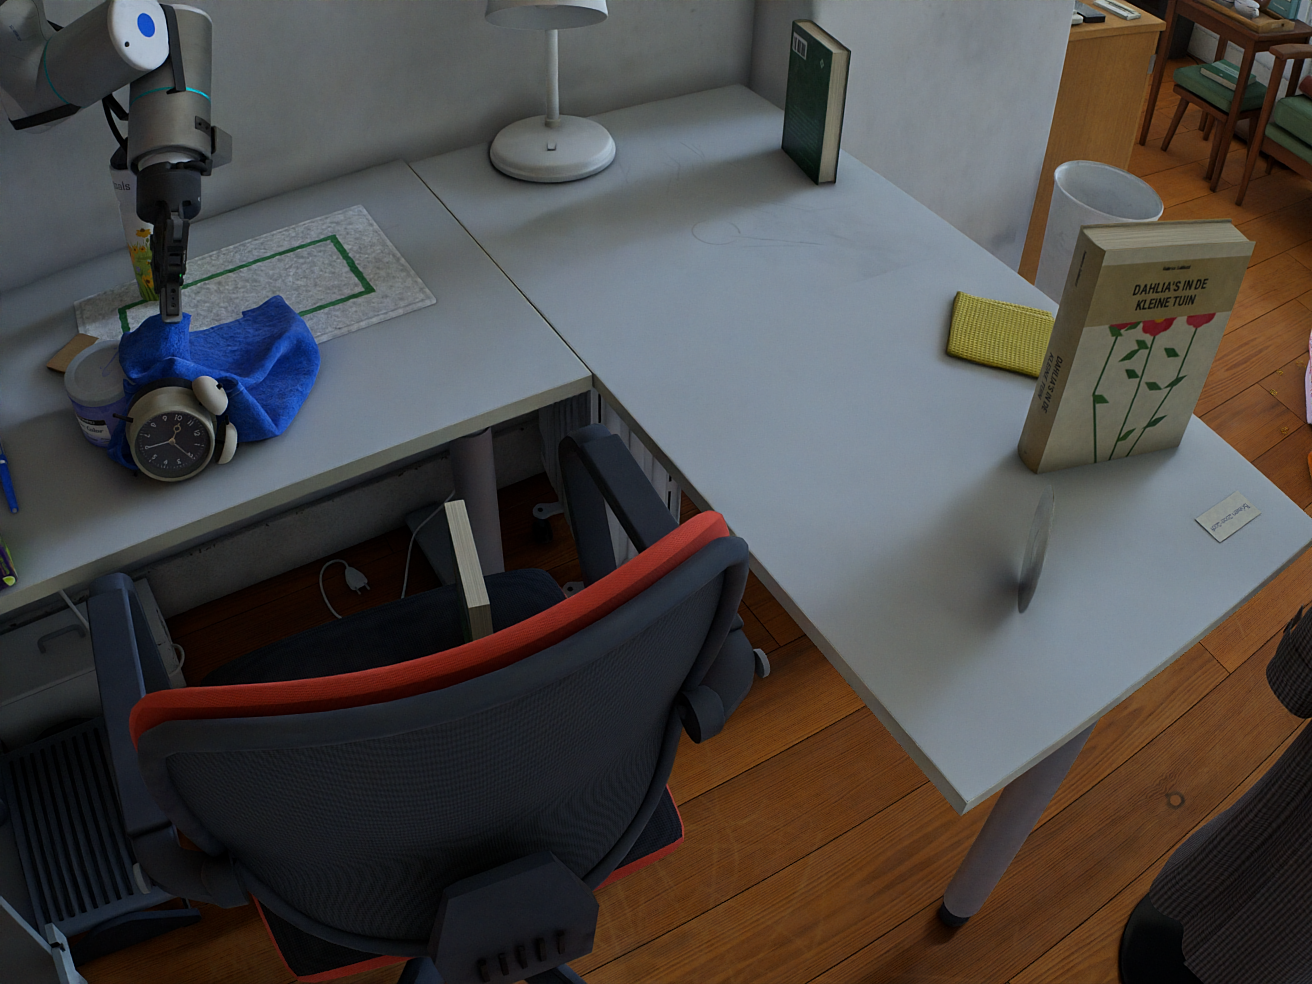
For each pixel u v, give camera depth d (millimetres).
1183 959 1406
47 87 1032
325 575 1978
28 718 1626
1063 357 1026
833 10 1637
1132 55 2176
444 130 1615
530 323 1295
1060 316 1018
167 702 592
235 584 1929
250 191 1505
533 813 869
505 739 681
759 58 1799
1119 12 2138
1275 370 2492
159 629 1704
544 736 713
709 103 1745
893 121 1863
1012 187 2158
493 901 830
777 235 1446
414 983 1294
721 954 1474
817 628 977
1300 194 3257
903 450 1146
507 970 889
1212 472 1130
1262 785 1124
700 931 1501
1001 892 1531
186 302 1325
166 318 1079
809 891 1546
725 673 945
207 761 609
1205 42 4081
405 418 1172
